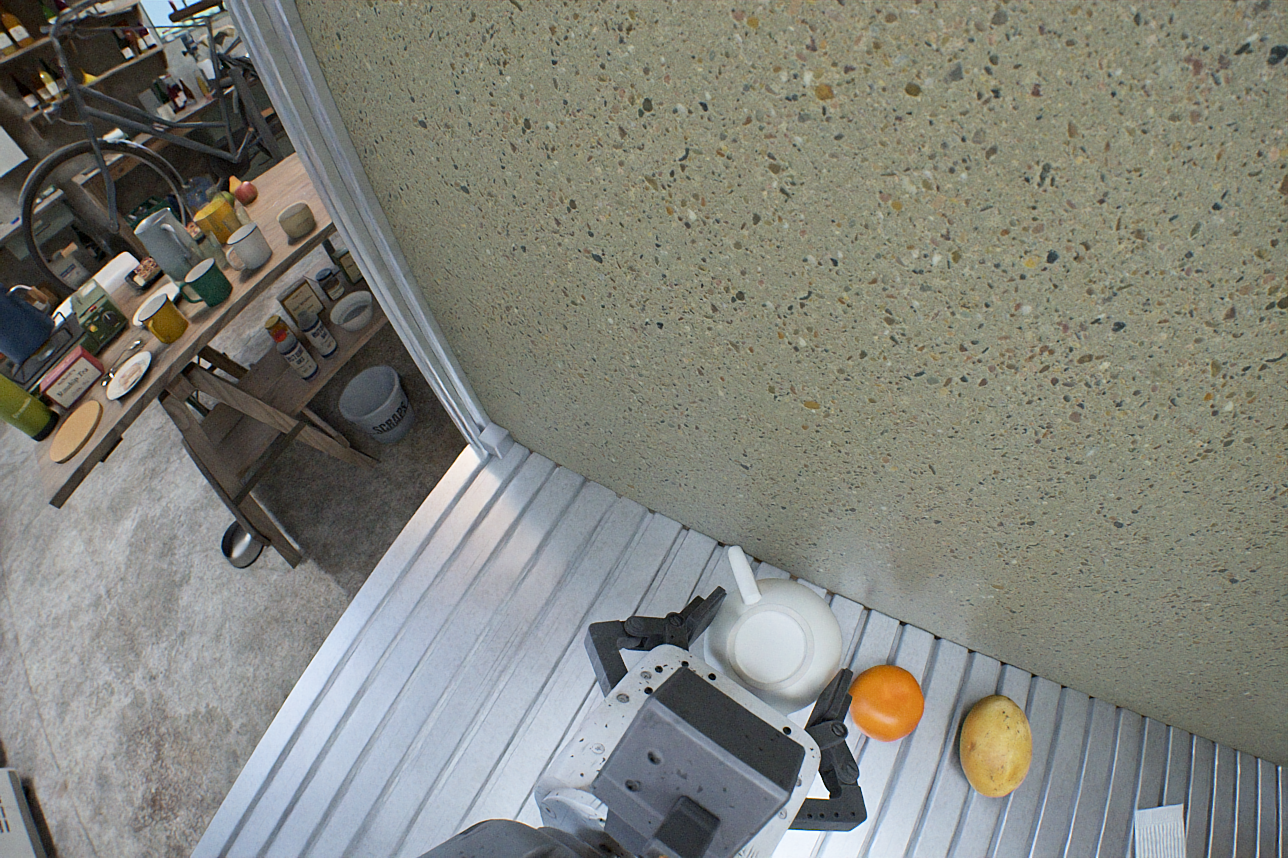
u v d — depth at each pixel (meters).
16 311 0.556
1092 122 0.096
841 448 0.276
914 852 0.313
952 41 0.101
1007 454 0.211
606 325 0.292
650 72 0.152
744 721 0.110
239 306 0.793
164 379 0.684
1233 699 0.248
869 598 0.426
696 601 0.278
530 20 0.150
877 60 0.116
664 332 0.272
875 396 0.230
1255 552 0.155
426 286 0.364
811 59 0.125
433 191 0.262
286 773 0.337
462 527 0.495
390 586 0.457
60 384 0.604
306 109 0.215
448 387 0.453
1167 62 0.073
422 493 1.376
